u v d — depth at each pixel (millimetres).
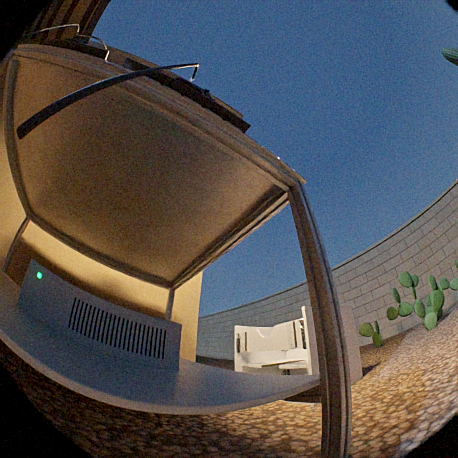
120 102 305
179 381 181
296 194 447
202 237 696
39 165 363
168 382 161
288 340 684
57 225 646
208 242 721
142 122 355
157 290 1137
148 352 268
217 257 736
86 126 326
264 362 930
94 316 237
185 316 1152
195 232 672
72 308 208
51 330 133
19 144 253
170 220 619
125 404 59
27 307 115
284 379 224
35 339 53
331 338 216
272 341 778
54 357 54
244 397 133
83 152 381
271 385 189
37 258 573
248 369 899
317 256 318
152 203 555
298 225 396
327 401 148
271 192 535
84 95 63
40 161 353
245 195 542
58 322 165
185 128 346
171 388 135
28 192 443
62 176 428
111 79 83
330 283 292
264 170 437
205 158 445
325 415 130
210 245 738
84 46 173
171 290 1069
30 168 355
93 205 548
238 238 648
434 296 987
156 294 1114
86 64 184
